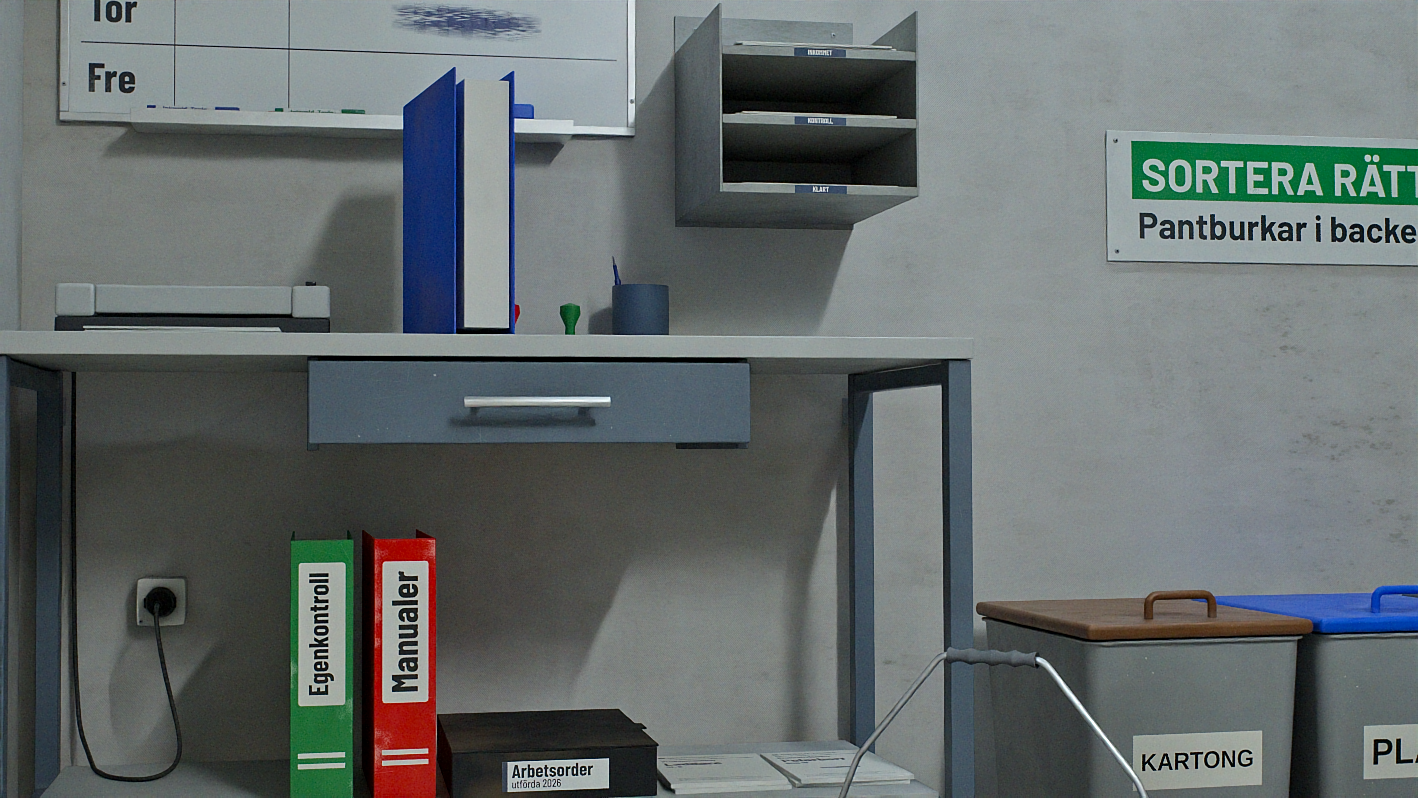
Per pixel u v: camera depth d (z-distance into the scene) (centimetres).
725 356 230.6
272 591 269.7
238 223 270.5
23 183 265.1
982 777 288.7
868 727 278.8
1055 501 292.3
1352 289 302.9
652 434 228.8
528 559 276.7
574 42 279.3
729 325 283.5
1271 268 300.4
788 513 284.3
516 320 268.6
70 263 265.9
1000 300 291.7
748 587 282.8
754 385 283.9
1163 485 295.8
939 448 289.1
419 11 275.1
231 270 270.1
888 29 289.7
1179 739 246.4
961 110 291.5
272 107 270.7
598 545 278.7
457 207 232.5
